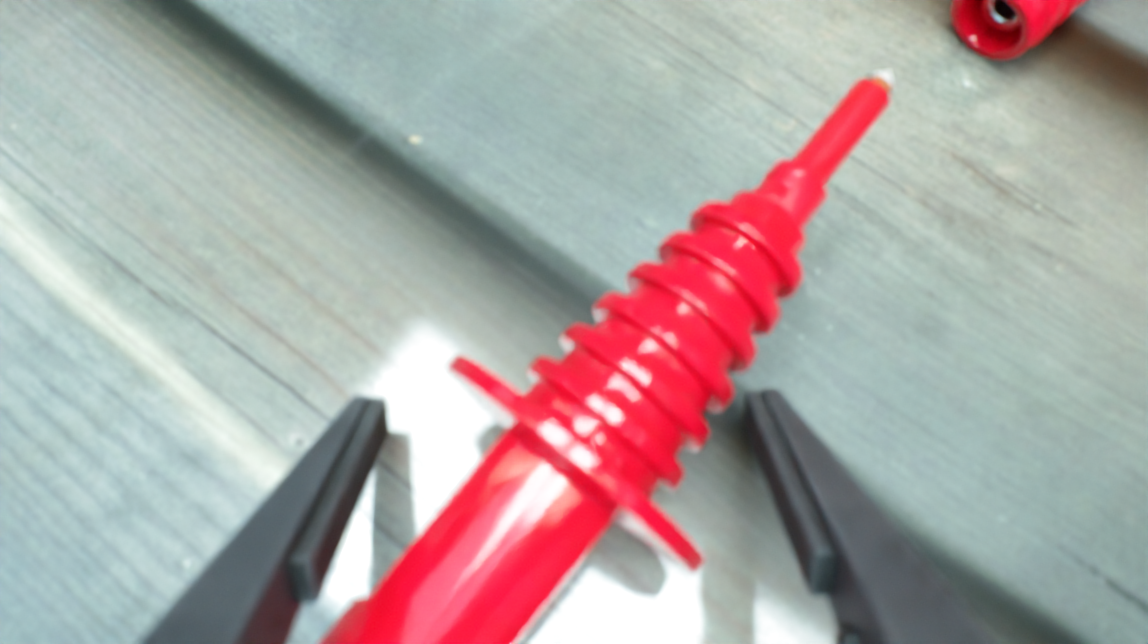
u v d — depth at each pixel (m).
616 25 0.135
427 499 0.108
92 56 0.132
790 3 0.137
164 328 0.116
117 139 0.127
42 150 0.126
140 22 0.135
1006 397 0.113
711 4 0.137
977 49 0.133
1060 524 0.107
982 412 0.113
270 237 0.121
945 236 0.122
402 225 0.122
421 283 0.119
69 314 0.117
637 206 0.124
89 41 0.134
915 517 0.108
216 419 0.112
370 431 0.096
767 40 0.134
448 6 0.137
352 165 0.126
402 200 0.124
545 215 0.123
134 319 0.117
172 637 0.063
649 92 0.131
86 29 0.134
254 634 0.066
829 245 0.121
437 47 0.134
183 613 0.066
